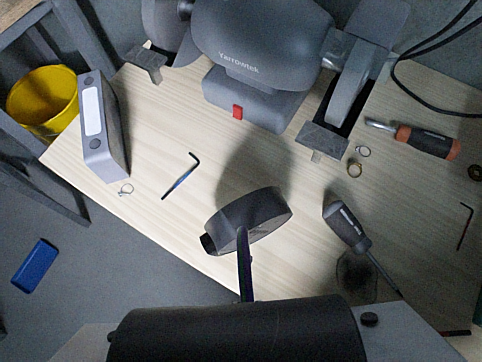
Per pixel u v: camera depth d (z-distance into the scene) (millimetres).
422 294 392
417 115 508
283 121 454
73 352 96
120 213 447
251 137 495
